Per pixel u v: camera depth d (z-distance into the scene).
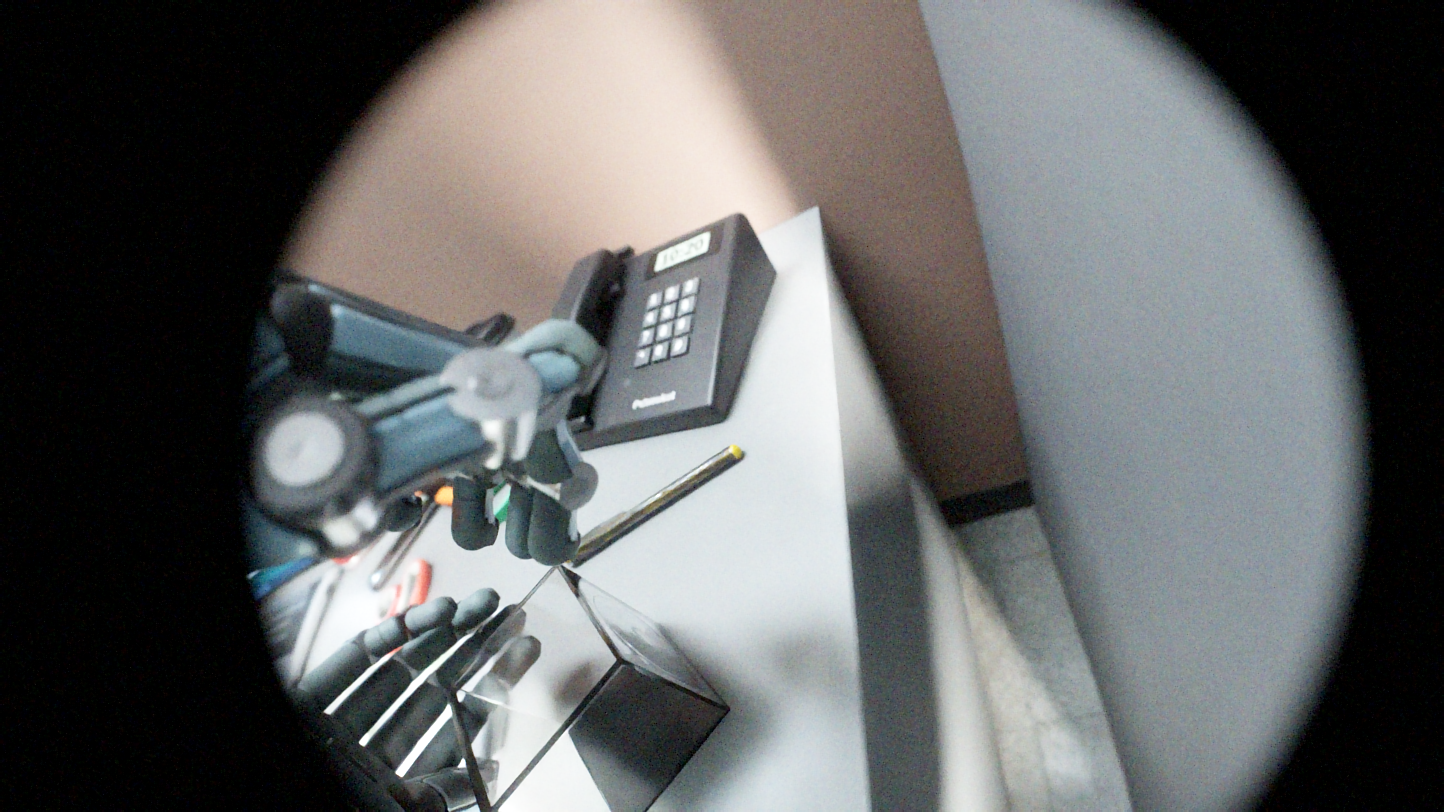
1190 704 0.289
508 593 0.359
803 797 0.190
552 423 0.133
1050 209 0.291
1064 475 0.547
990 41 0.268
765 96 0.469
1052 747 0.737
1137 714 0.474
